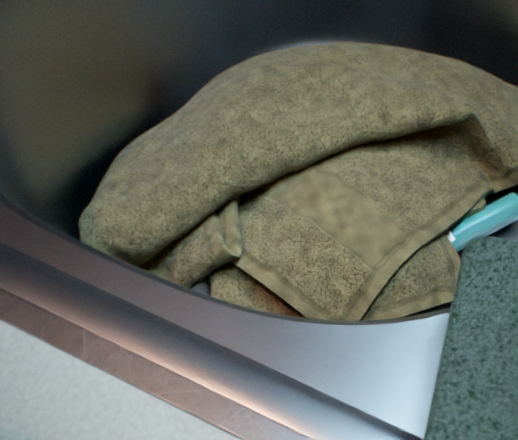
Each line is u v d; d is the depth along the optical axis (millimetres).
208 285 404
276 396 202
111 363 207
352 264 351
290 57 386
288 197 368
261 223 370
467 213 393
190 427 198
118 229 350
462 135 395
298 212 361
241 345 215
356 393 206
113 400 203
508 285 183
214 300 223
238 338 216
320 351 213
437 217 374
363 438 196
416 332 215
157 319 218
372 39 468
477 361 171
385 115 365
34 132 338
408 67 395
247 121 356
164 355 209
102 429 199
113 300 221
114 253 359
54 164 355
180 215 353
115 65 384
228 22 440
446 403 165
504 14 414
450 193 387
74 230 364
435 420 163
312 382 208
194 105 385
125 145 411
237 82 376
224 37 444
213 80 404
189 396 202
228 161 349
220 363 207
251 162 351
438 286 371
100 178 396
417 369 210
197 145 358
